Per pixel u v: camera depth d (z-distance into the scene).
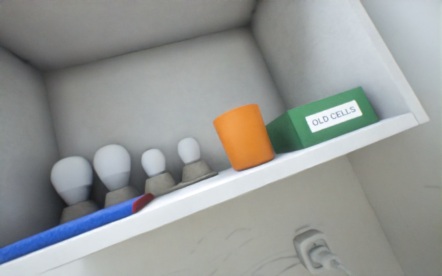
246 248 0.355
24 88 0.321
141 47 0.409
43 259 0.138
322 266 0.336
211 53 0.434
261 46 0.437
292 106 0.396
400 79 0.207
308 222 0.377
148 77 0.406
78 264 0.323
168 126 0.386
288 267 0.355
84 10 0.292
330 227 0.379
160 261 0.336
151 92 0.399
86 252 0.142
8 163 0.250
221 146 0.388
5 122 0.265
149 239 0.342
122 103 0.387
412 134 0.285
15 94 0.298
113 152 0.295
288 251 0.361
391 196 0.347
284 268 0.354
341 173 0.406
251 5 0.401
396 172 0.325
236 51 0.442
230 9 0.392
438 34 0.227
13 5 0.254
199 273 0.338
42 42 0.319
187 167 0.306
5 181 0.238
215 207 0.366
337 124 0.218
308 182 0.395
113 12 0.311
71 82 0.387
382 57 0.211
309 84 0.329
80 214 0.272
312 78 0.318
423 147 0.277
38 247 0.148
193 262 0.341
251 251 0.355
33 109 0.325
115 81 0.396
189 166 0.305
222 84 0.419
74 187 0.281
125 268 0.329
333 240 0.374
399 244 0.362
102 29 0.334
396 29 0.263
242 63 0.436
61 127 0.365
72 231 0.153
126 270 0.328
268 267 0.351
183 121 0.392
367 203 0.397
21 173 0.264
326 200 0.390
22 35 0.296
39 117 0.333
